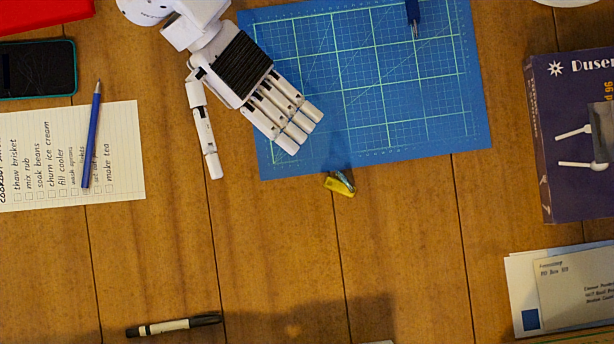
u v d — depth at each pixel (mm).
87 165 1792
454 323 1796
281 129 1801
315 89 1802
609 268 1792
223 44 1703
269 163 1799
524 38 1807
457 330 1796
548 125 1728
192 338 1796
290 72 1803
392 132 1800
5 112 1804
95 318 1796
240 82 1698
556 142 1728
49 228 1800
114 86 1805
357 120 1801
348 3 1805
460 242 1799
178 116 1804
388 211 1801
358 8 1805
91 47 1807
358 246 1799
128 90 1805
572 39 1807
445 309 1797
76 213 1800
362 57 1803
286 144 1716
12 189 1800
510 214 1800
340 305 1797
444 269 1798
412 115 1801
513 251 1799
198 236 1800
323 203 1801
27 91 1796
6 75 1796
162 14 1675
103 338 1796
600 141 1802
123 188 1800
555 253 1794
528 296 1794
